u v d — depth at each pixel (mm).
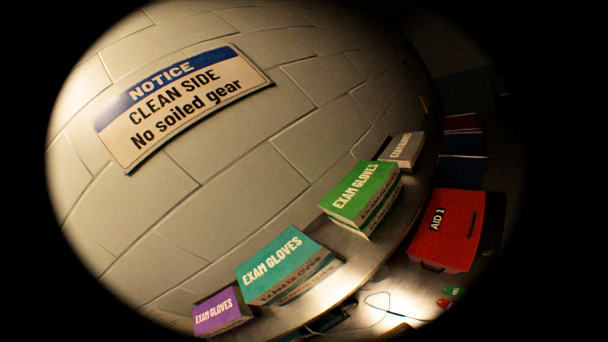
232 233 310
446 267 232
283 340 180
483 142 724
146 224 217
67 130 106
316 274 216
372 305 308
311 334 216
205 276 266
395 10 791
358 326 225
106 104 157
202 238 276
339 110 446
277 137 355
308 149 396
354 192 308
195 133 271
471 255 184
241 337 109
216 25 245
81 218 123
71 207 109
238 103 308
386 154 446
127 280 147
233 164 313
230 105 300
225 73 280
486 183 779
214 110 280
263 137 339
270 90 340
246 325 148
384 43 714
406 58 923
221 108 292
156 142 229
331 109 430
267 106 340
